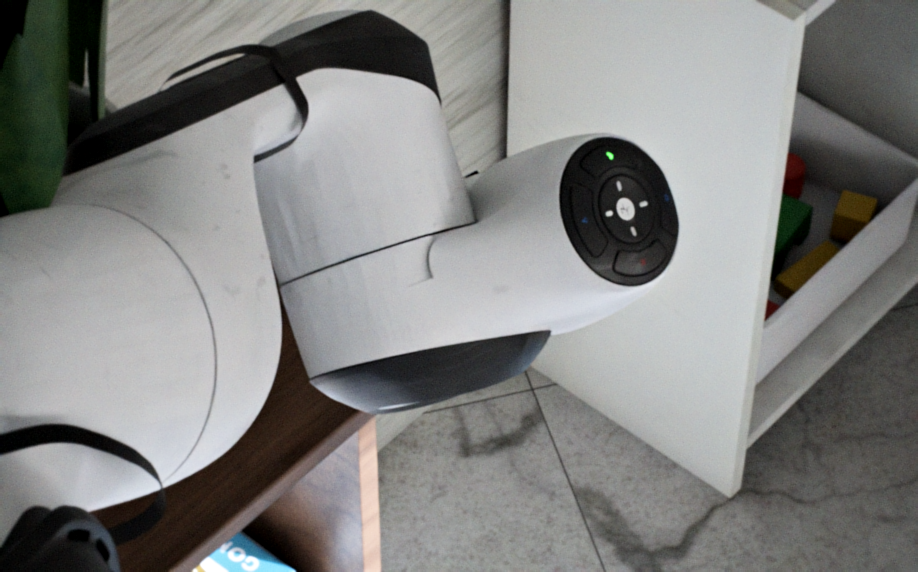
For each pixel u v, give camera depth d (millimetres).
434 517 2439
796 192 2608
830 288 2470
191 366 870
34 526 787
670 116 2179
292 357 1622
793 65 2043
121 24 1846
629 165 1120
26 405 804
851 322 2510
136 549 1516
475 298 1102
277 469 1559
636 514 2442
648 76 2169
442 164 1121
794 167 2600
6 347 802
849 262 2474
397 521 2435
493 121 2362
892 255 2573
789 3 2014
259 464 1561
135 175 935
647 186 1124
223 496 1544
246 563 1825
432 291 1098
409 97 1115
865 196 2572
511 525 2432
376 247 1098
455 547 2414
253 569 1821
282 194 1111
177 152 949
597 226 1102
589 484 2467
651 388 2441
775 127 2090
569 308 1121
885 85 2552
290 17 2013
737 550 2413
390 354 1098
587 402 2536
